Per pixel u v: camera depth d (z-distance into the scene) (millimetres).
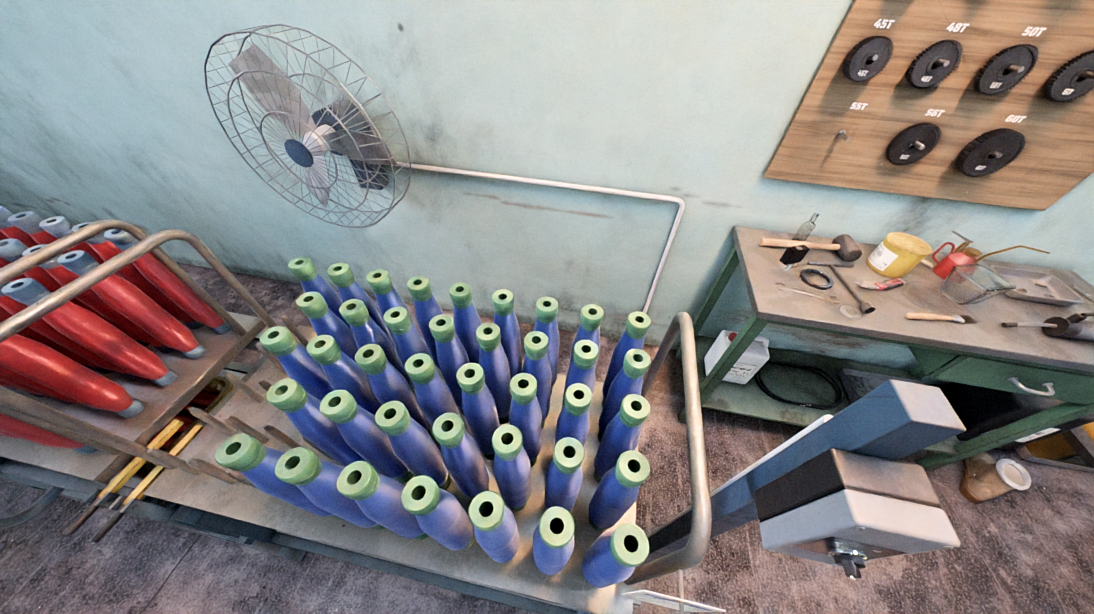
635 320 705
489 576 703
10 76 1471
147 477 817
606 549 474
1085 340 974
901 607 1204
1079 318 929
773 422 1659
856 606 1202
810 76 952
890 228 1213
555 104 1132
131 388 958
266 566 1224
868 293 1079
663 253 1461
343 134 1100
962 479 1500
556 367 867
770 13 876
